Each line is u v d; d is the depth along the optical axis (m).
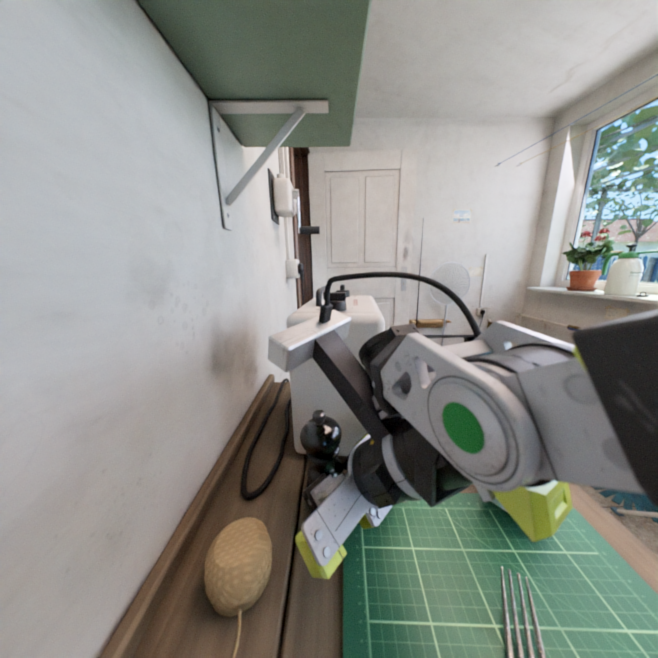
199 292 0.291
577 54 1.223
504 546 0.230
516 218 1.896
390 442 0.176
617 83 1.363
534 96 1.522
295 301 1.029
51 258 0.138
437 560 0.220
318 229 0.676
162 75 0.233
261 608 0.193
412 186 1.657
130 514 0.188
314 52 0.250
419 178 1.815
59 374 0.141
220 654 0.170
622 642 0.171
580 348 0.065
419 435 0.144
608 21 1.059
